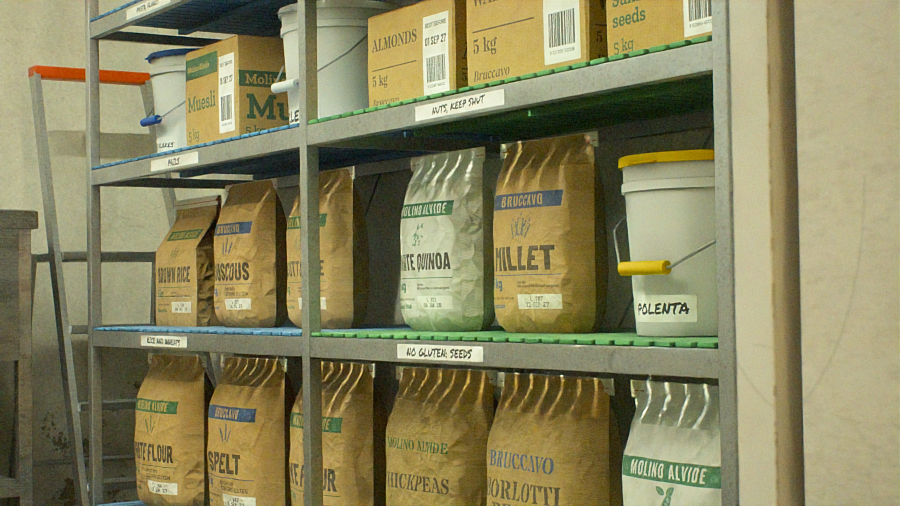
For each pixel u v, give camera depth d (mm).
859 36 1079
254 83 3459
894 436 1053
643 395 2398
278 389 3440
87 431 4773
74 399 4121
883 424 1061
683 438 2239
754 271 1158
